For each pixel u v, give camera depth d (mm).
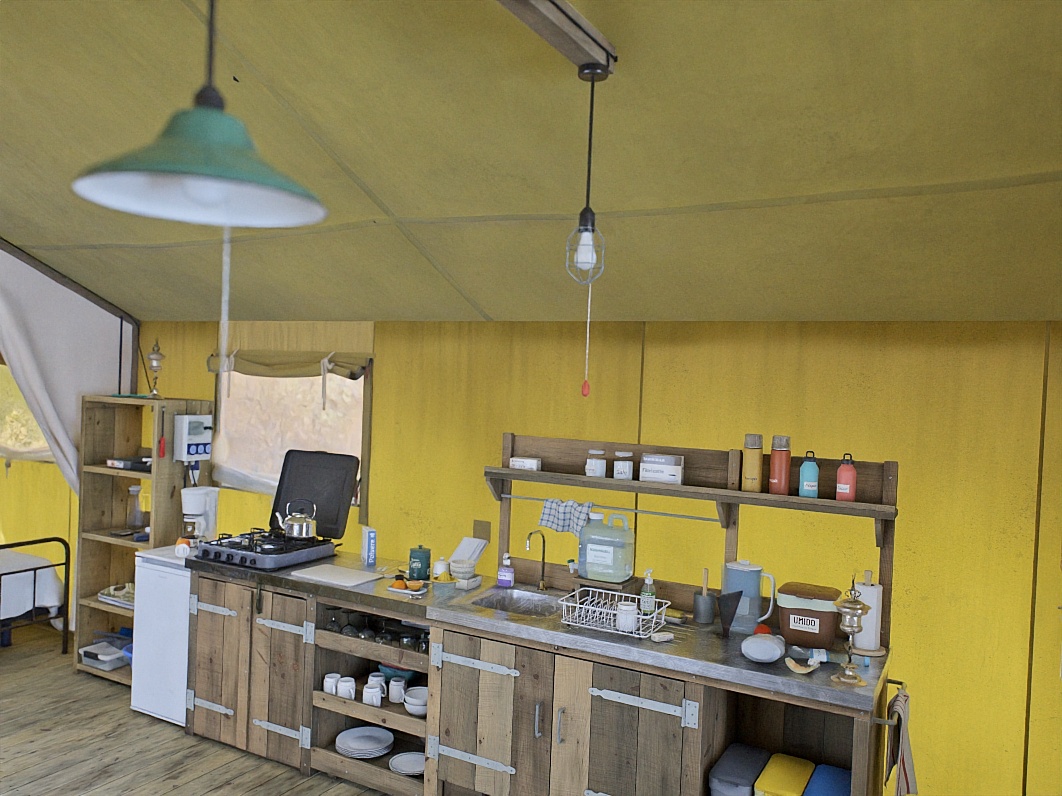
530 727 3228
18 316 4641
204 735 4104
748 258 3011
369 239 3582
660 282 3329
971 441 3082
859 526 3264
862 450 3260
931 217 2563
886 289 3004
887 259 2823
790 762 3065
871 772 2764
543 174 2809
